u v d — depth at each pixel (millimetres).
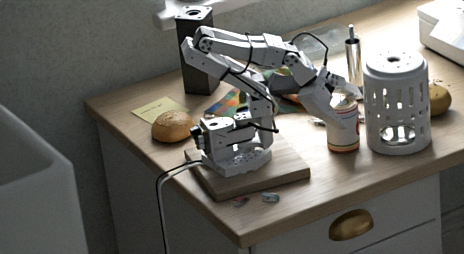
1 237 214
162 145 2295
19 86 2439
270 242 2099
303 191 2117
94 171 2584
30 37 2414
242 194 2122
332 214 2140
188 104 2420
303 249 2137
